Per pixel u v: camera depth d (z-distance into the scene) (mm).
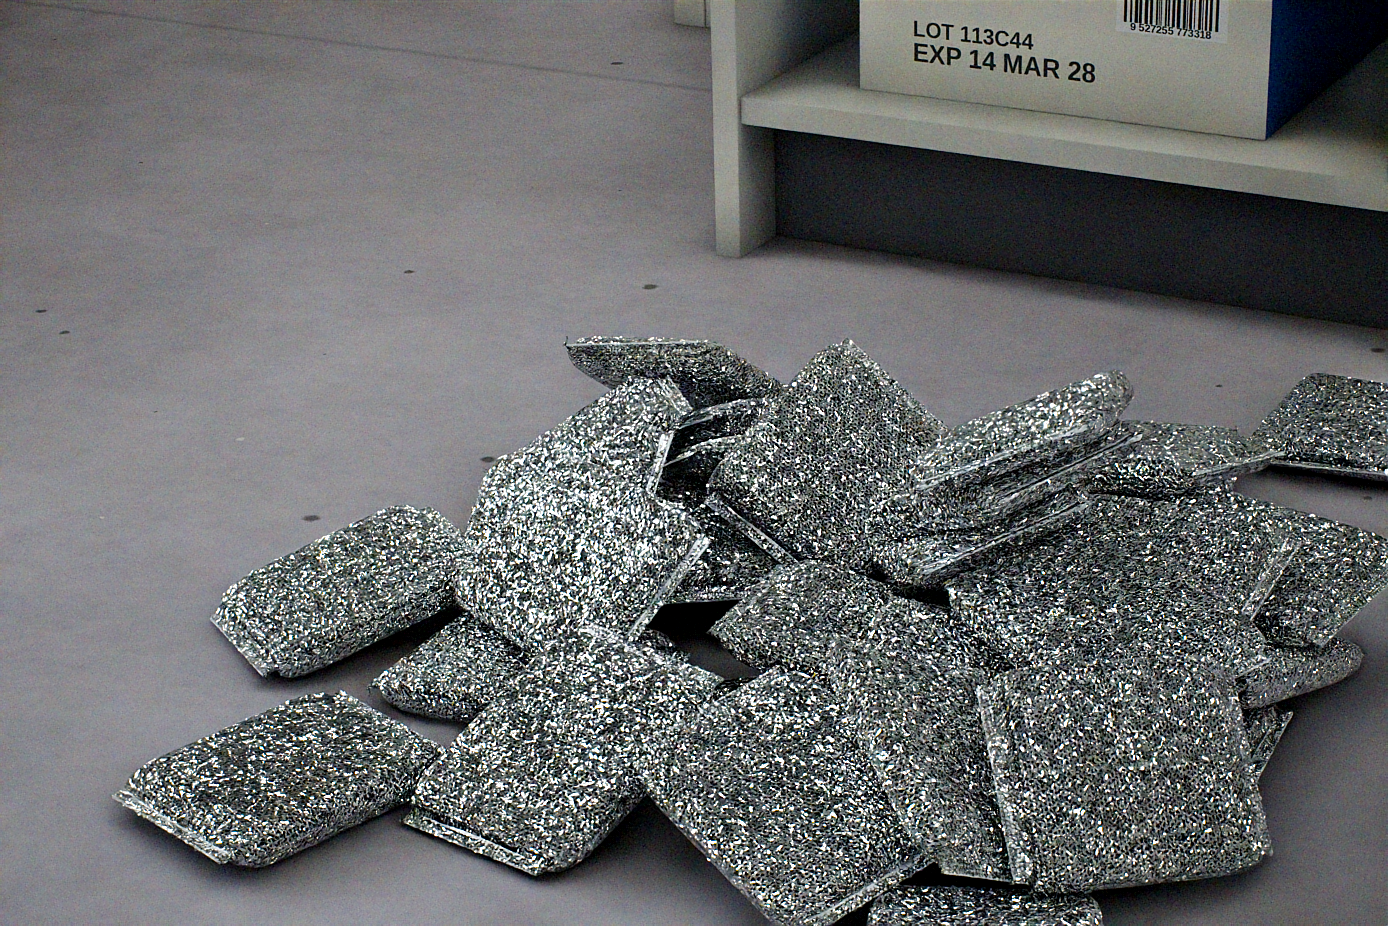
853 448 1445
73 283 1902
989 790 1179
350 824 1254
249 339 1801
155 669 1400
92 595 1476
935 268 1886
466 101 2258
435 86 2298
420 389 1719
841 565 1414
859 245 1923
